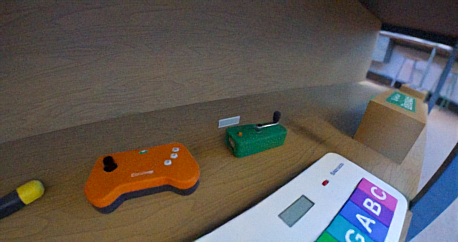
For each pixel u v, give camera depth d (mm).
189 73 447
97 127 345
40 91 266
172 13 352
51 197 181
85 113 341
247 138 301
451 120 1518
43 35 230
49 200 176
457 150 151
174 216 196
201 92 495
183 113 439
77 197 192
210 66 472
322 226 163
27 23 204
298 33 597
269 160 307
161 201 213
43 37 231
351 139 396
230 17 431
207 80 488
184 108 466
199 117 427
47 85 270
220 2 396
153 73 395
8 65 210
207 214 204
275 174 277
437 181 171
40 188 169
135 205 201
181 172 220
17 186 178
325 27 669
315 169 245
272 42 551
